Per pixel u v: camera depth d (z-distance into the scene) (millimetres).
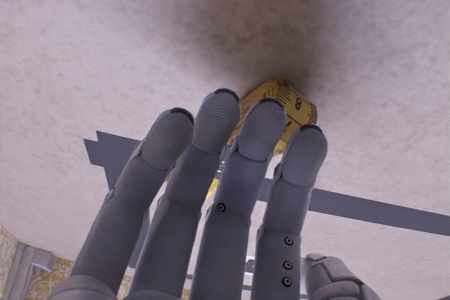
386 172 200
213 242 127
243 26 133
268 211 137
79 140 222
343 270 109
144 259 112
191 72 158
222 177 138
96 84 174
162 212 126
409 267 338
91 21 139
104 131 209
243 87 161
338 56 137
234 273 120
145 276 107
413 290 415
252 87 160
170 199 129
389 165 194
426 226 252
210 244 127
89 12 135
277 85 144
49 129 217
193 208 130
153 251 114
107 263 98
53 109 197
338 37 129
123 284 552
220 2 125
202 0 125
